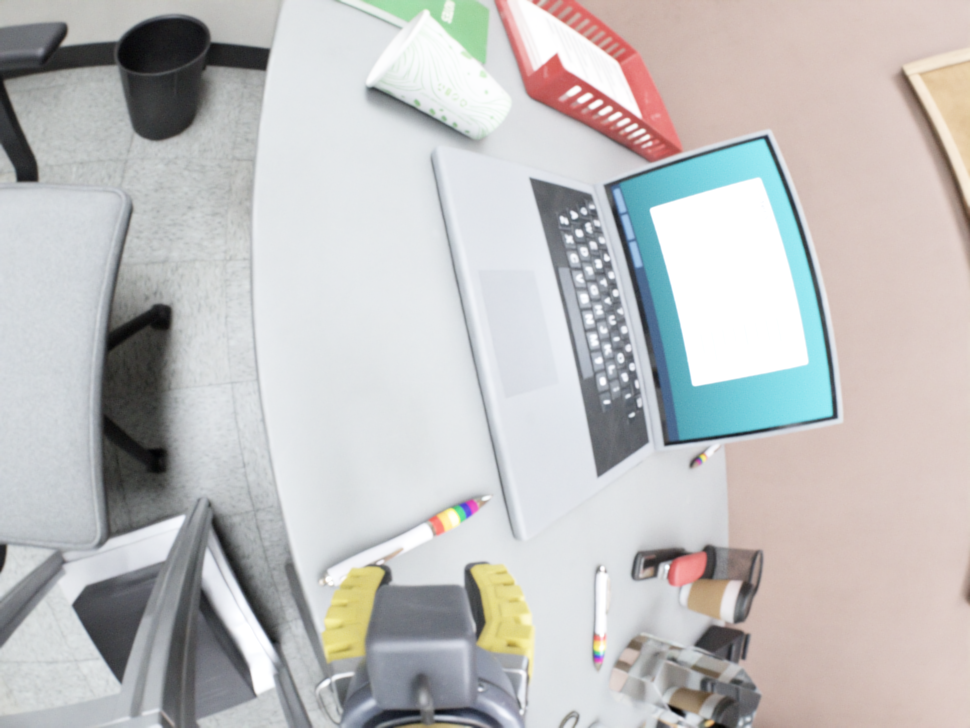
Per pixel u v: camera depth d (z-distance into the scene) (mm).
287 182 214
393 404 243
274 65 208
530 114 390
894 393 373
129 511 554
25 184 214
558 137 417
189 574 305
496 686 75
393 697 58
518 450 282
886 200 345
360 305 238
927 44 179
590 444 337
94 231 288
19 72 285
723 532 588
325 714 467
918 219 307
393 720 60
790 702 439
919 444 334
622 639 363
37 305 235
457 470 265
